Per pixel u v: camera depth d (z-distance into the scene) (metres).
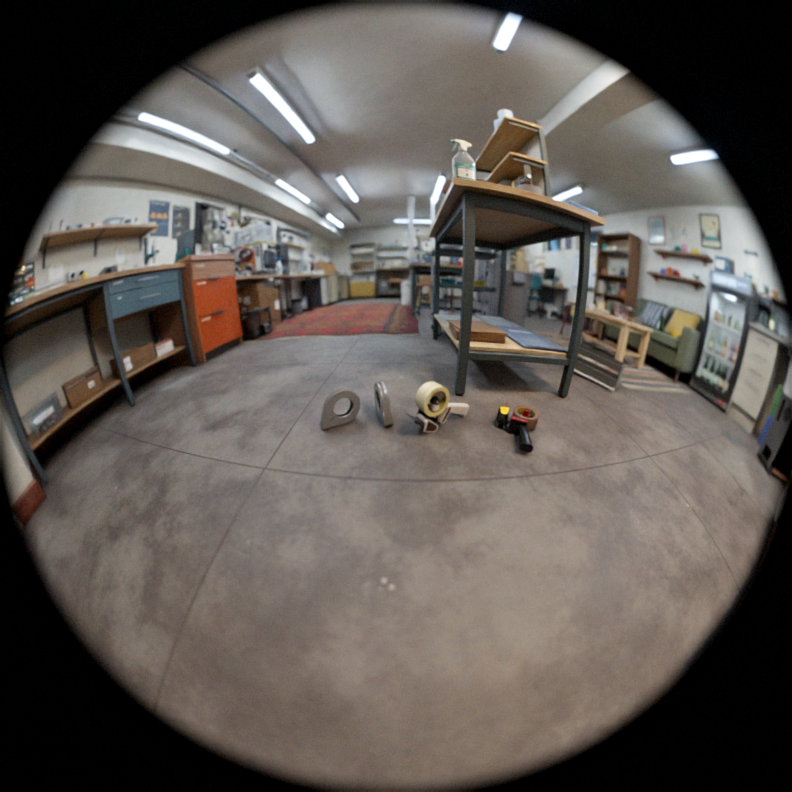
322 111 0.997
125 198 0.593
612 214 2.140
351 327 2.508
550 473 0.601
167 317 1.450
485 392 1.090
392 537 0.462
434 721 0.116
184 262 1.241
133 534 0.309
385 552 0.429
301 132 1.195
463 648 0.237
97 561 0.170
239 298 2.512
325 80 0.595
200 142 0.808
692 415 0.779
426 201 3.830
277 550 0.408
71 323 0.527
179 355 1.621
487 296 5.470
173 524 0.392
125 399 1.044
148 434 0.719
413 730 0.102
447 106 0.980
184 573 0.290
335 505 0.538
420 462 0.682
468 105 0.920
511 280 2.157
